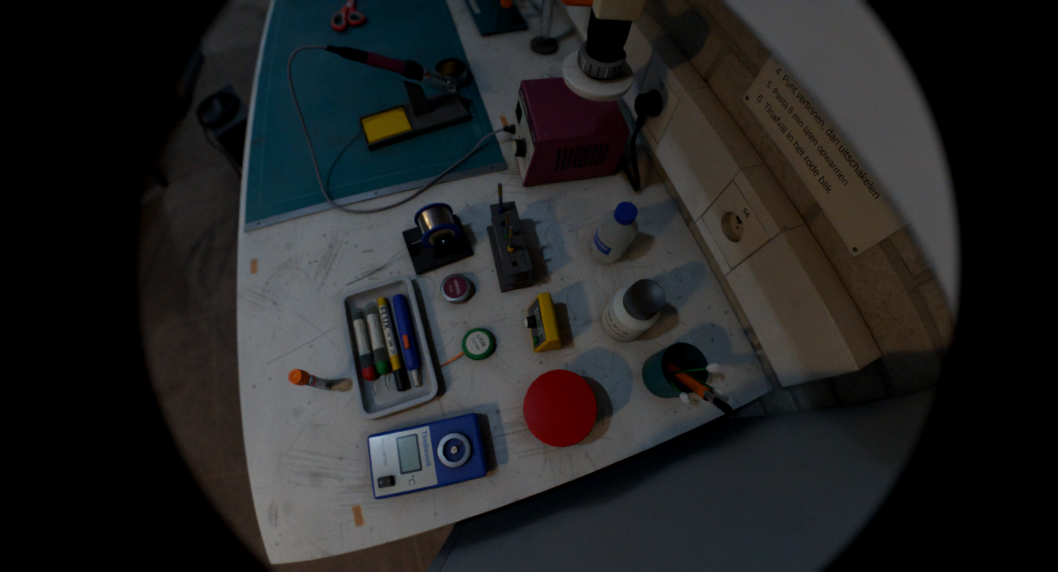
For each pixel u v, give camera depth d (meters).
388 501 0.392
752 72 0.393
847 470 0.216
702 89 0.454
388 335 0.458
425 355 0.450
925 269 0.265
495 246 0.537
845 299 0.341
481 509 0.399
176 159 1.489
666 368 0.452
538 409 0.392
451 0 0.812
